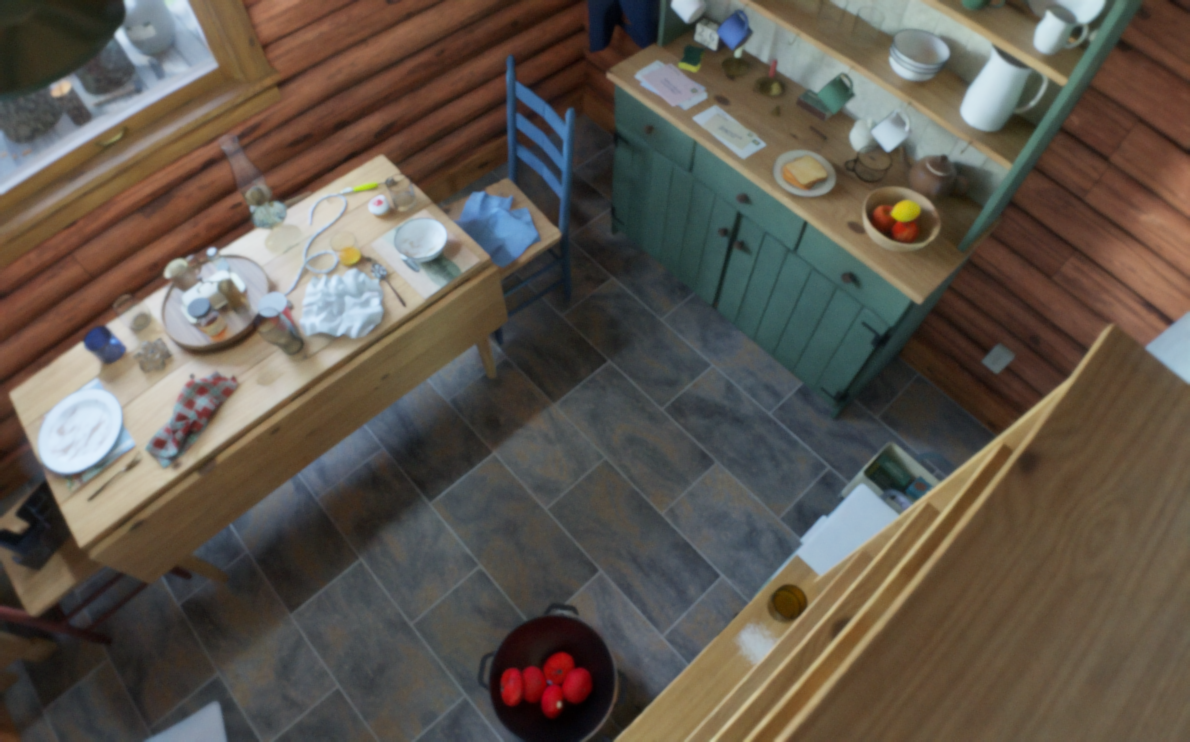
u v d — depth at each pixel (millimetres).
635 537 2460
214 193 2367
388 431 2649
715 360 2822
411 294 2052
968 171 2052
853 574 1270
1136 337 1961
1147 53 1495
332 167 2680
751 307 2614
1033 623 511
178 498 1781
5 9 969
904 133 1858
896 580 754
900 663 498
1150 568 530
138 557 1813
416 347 2116
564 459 2602
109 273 2281
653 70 2357
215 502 1912
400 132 2825
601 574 2395
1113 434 591
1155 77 1509
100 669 2188
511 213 2600
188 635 2260
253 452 1889
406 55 2575
